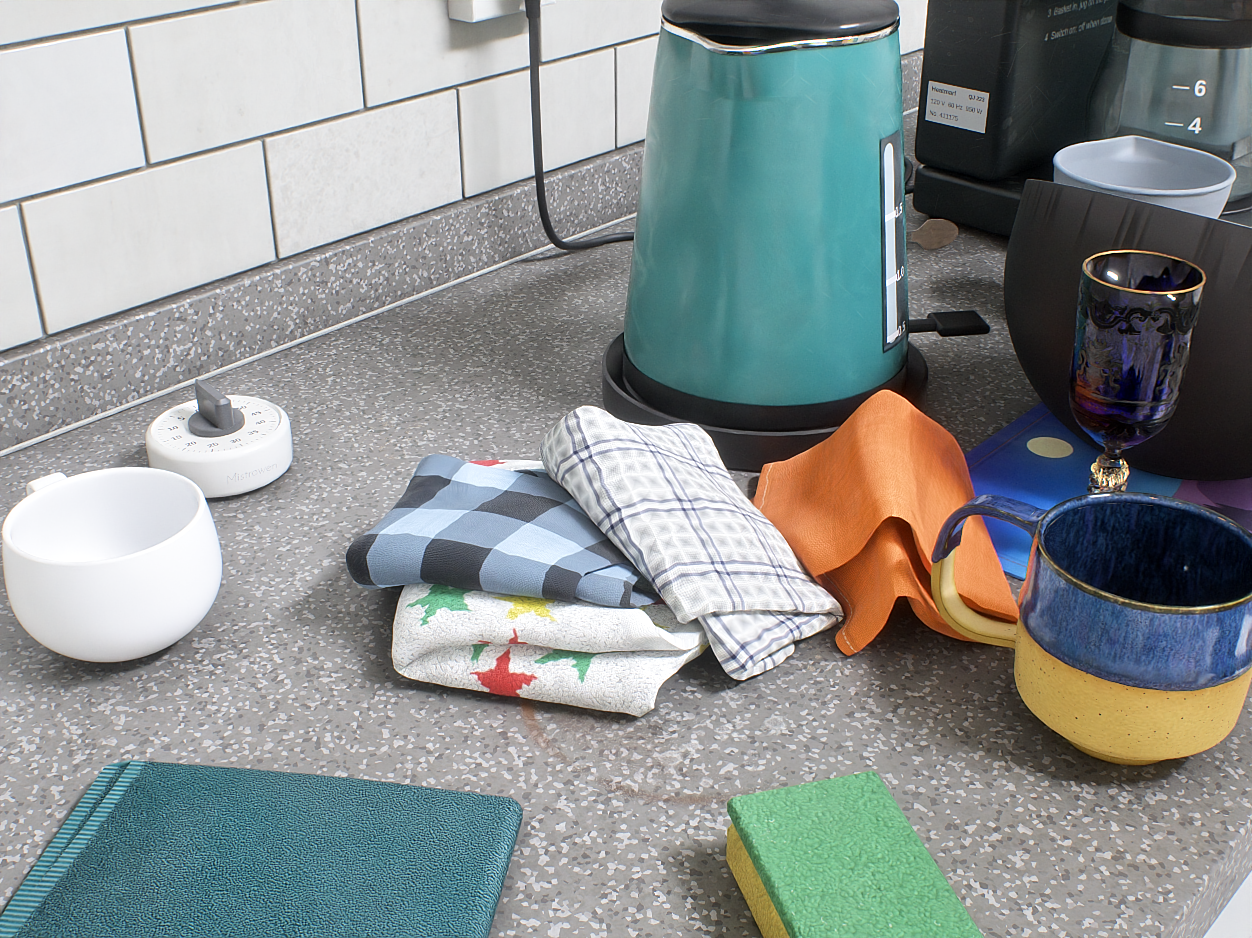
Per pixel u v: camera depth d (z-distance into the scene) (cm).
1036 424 81.3
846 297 75.0
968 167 106.4
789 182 72.0
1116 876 51.5
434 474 67.4
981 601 63.1
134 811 52.9
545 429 81.5
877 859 48.0
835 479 68.9
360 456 78.8
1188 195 84.8
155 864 50.6
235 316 87.7
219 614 65.8
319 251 91.7
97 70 77.2
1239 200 101.8
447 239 98.7
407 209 96.2
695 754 57.3
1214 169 90.4
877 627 61.5
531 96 96.2
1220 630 51.6
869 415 69.2
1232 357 65.9
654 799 55.1
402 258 96.2
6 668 62.4
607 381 81.8
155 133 80.9
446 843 51.3
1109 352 61.5
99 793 54.1
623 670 58.4
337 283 92.8
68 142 77.2
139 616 59.6
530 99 101.5
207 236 85.5
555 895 50.8
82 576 58.4
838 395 76.9
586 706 59.2
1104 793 55.2
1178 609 51.1
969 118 104.9
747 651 60.1
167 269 84.2
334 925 48.1
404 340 92.2
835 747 57.6
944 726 58.7
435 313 95.9
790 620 62.5
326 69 88.0
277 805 53.1
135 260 82.4
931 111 107.0
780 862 47.9
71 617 59.0
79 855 50.9
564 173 105.4
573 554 60.8
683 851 52.7
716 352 75.9
